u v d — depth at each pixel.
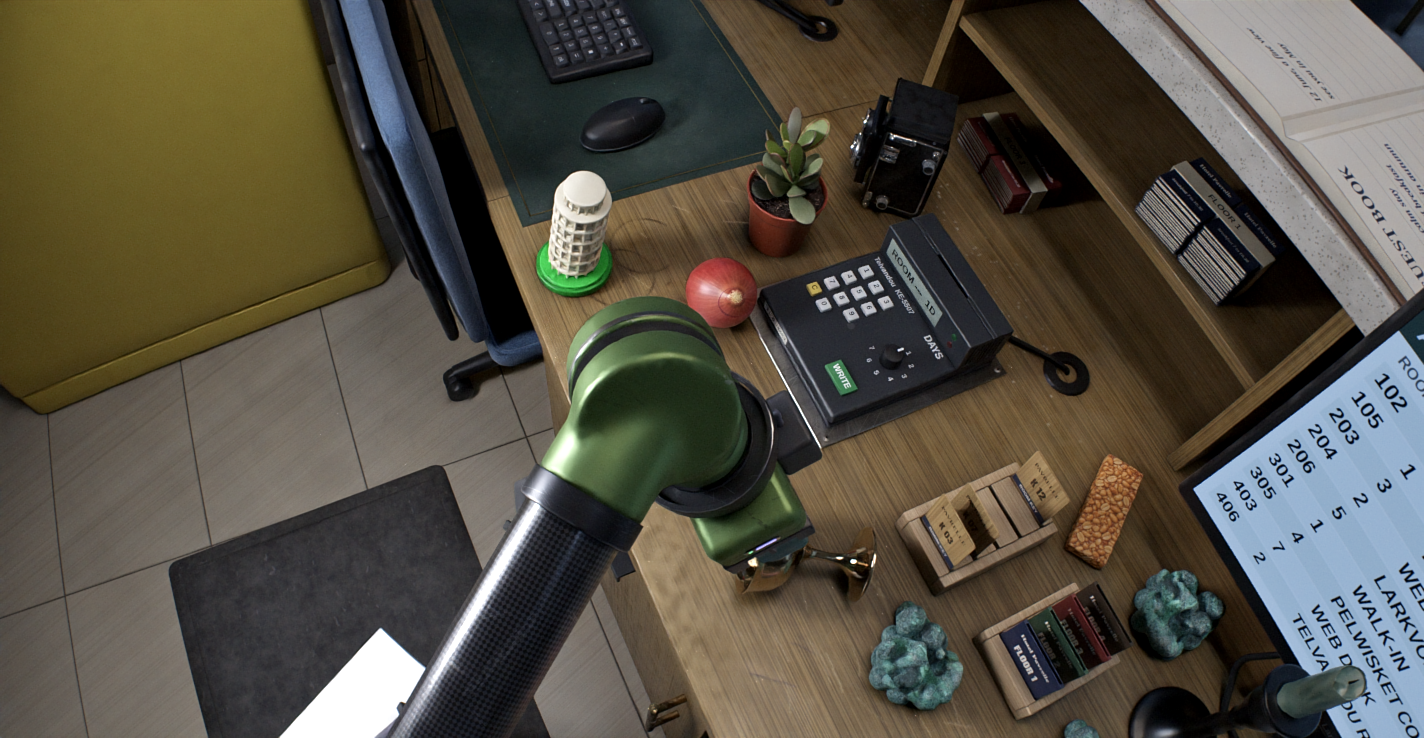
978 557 0.777
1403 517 0.534
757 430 0.400
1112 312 0.975
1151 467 0.878
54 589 1.385
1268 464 0.645
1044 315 0.962
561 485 0.311
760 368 0.890
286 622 1.417
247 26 1.162
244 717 1.327
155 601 1.405
